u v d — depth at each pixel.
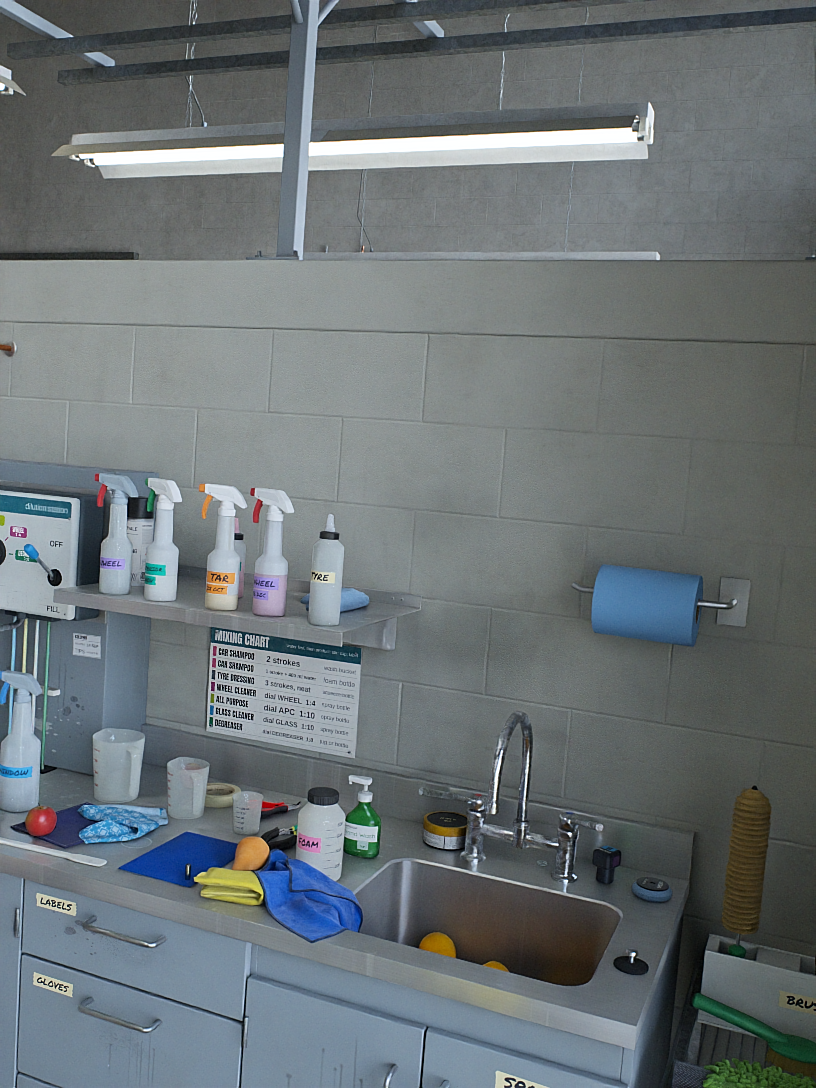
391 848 2.257
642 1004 1.673
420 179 7.755
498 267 2.310
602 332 2.230
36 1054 2.086
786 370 2.095
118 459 2.724
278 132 4.051
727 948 1.972
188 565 2.658
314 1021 1.838
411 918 2.211
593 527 2.261
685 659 2.199
